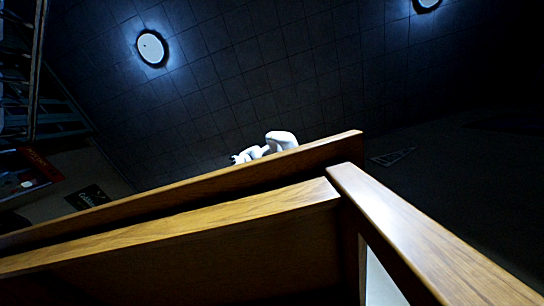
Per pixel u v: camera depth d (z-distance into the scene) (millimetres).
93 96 1520
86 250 257
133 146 1787
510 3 1224
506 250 479
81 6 1191
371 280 541
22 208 1107
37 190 1209
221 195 295
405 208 131
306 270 428
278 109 1635
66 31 1264
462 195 723
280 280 452
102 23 1251
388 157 1272
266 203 229
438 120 1624
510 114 1225
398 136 1584
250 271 424
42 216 1196
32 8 1178
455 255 88
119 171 1925
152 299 508
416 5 1240
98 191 1642
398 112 1665
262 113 1650
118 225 317
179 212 287
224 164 1921
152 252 379
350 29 1321
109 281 451
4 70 1190
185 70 1445
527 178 680
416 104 1627
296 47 1382
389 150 1378
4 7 453
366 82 1523
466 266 81
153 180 2015
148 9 1223
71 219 323
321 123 1711
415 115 1683
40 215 1187
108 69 1414
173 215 283
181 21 1270
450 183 814
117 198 1819
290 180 272
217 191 290
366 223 141
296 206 201
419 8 1249
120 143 1765
